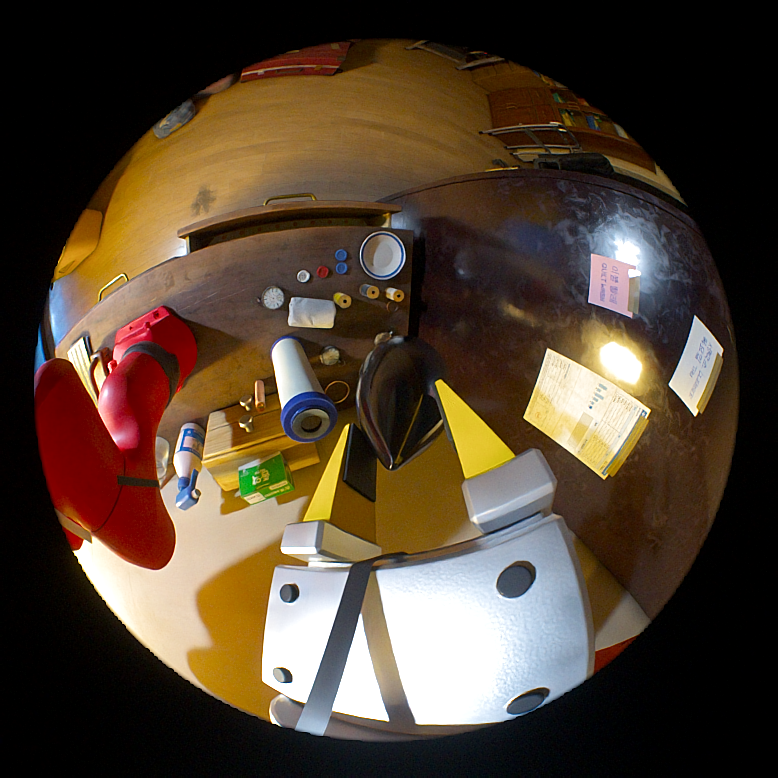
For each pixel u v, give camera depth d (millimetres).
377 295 431
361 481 85
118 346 166
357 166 778
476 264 368
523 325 327
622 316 163
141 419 137
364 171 814
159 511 116
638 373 158
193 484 275
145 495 102
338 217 442
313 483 422
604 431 223
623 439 190
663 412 120
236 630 132
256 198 664
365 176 837
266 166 568
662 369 117
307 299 373
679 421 90
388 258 430
